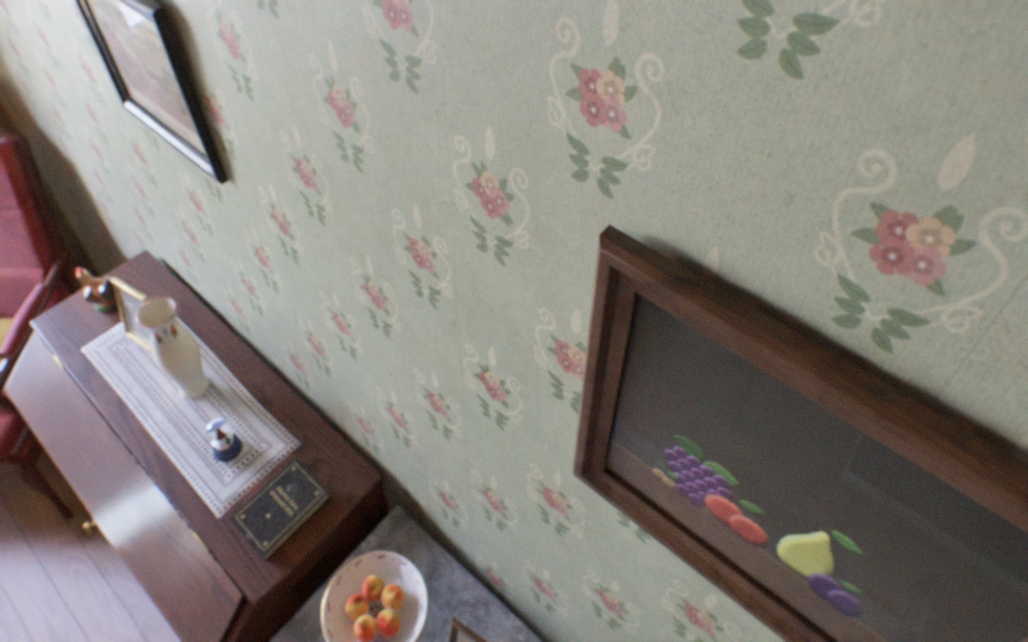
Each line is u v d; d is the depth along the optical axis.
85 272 1.804
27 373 1.780
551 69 0.577
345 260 1.086
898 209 0.436
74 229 2.971
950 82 0.377
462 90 0.670
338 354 1.357
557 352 0.803
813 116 0.442
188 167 1.390
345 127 0.865
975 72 0.366
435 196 0.806
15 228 2.281
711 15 0.454
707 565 0.792
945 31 0.366
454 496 1.331
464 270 0.850
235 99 1.052
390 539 1.518
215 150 1.214
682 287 0.562
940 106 0.387
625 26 0.504
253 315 1.645
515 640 1.380
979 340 0.444
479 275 0.832
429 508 1.488
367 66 0.760
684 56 0.484
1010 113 0.365
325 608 1.310
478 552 1.416
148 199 1.762
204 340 1.784
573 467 0.881
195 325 1.818
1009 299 0.417
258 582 1.368
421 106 0.730
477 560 1.451
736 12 0.441
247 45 0.930
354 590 1.361
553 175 0.645
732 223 0.533
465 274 0.853
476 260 0.818
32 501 2.480
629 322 0.649
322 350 1.415
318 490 1.478
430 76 0.693
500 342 0.884
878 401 0.487
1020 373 0.436
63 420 1.683
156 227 1.865
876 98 0.409
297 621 1.397
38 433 1.719
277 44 0.872
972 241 0.414
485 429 1.061
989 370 0.450
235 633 1.359
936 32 0.369
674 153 0.535
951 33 0.364
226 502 1.480
